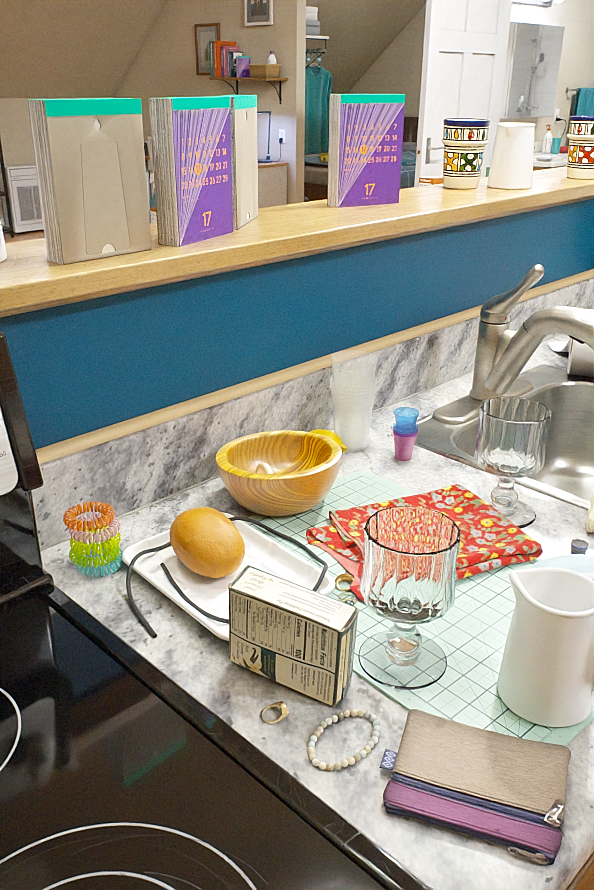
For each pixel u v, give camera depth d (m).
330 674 0.661
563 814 0.568
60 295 0.796
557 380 1.409
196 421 1.005
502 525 0.916
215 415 1.026
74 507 0.910
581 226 1.639
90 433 0.915
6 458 0.738
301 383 1.127
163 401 0.984
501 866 0.540
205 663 0.725
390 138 1.222
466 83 4.907
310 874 0.527
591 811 0.581
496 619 0.782
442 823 0.564
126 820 0.564
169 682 0.688
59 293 0.795
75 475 0.898
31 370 0.842
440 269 1.324
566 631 0.617
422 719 0.643
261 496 0.920
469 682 0.700
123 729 0.643
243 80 6.806
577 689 0.638
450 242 1.321
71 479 0.895
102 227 0.857
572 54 6.716
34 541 0.807
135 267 0.849
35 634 0.751
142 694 0.679
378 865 0.530
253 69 6.421
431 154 4.852
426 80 4.612
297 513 0.952
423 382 1.352
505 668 0.668
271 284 1.056
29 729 0.642
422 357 1.327
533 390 1.360
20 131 7.581
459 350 1.404
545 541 0.921
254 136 1.079
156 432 0.964
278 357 1.108
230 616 0.689
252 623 0.675
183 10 7.072
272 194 6.686
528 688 0.646
